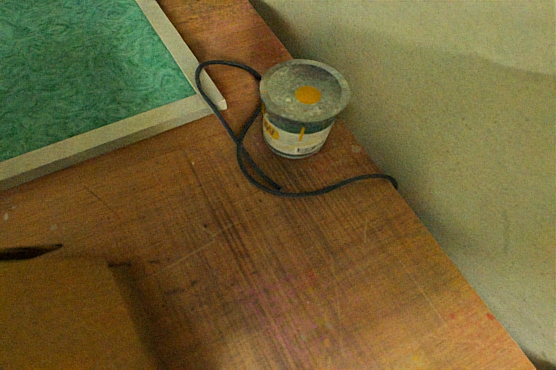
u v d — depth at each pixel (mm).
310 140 307
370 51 342
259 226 320
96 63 385
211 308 283
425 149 338
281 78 281
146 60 392
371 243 318
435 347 278
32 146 328
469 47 234
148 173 341
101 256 299
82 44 398
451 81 263
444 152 313
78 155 329
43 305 151
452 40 244
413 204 415
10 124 339
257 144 365
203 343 270
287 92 274
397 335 281
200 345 270
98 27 414
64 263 180
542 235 255
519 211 265
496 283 338
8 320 131
